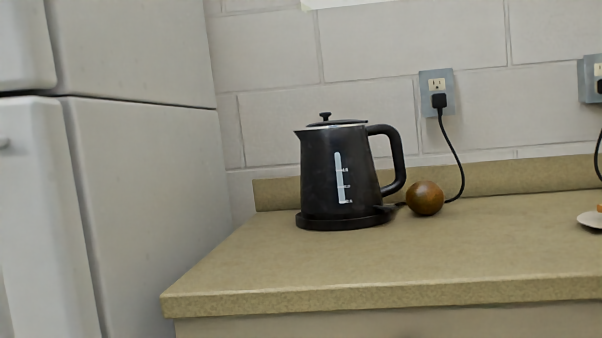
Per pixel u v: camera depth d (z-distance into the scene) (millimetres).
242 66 1170
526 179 1122
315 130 916
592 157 1102
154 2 844
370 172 930
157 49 836
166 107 851
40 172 519
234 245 855
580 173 1109
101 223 608
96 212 599
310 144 924
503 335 607
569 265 594
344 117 1162
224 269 707
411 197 937
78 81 589
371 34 1132
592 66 1044
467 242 742
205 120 1057
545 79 1108
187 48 988
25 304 540
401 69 1136
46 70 530
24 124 512
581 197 1025
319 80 1157
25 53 505
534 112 1120
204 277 675
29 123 512
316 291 596
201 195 984
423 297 584
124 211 668
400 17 1121
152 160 773
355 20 1131
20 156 518
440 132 1146
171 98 877
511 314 603
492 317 606
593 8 1080
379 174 1152
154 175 774
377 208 914
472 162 1132
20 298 539
